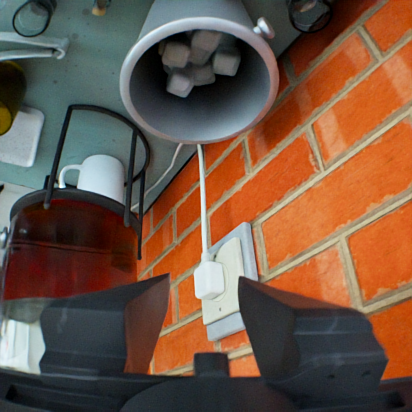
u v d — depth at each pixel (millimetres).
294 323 107
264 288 147
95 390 99
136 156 569
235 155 476
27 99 419
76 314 97
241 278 173
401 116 273
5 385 89
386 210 271
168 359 517
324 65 361
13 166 533
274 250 369
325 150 336
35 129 468
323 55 369
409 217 249
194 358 90
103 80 423
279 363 121
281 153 393
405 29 275
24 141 484
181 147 565
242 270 380
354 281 283
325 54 368
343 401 108
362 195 290
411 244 243
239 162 463
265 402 79
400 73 275
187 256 532
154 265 644
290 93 402
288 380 98
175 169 614
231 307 373
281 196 378
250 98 355
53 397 95
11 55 329
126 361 103
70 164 558
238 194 449
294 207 358
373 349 103
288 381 98
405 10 277
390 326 243
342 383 101
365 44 317
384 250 261
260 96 338
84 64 394
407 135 262
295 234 348
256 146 439
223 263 403
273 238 375
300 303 119
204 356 87
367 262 272
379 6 310
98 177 525
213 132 367
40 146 507
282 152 392
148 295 130
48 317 96
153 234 670
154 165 596
